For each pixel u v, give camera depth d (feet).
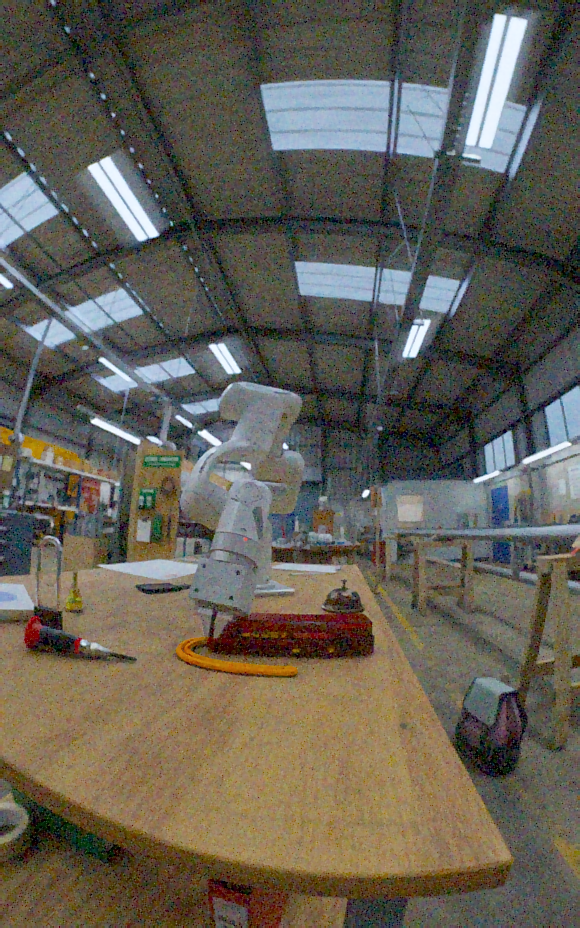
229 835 0.340
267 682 1.064
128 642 1.271
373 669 1.192
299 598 2.645
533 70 4.882
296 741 0.690
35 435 29.288
